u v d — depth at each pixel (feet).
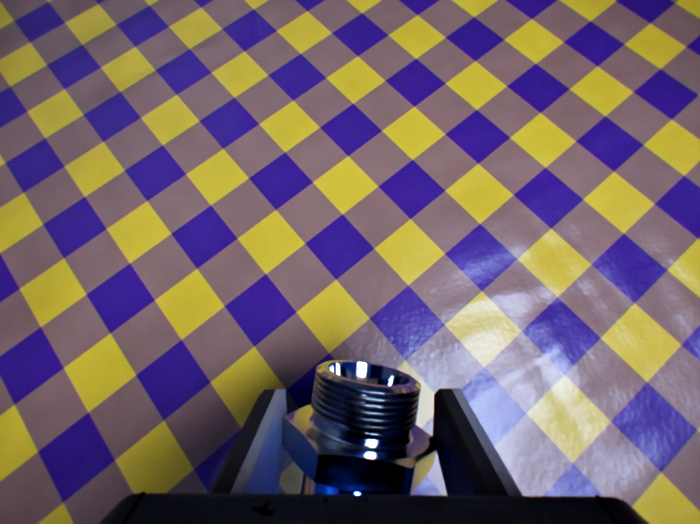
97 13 1.011
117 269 0.776
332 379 0.386
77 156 0.868
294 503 0.224
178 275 0.768
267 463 0.351
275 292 0.750
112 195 0.832
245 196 0.820
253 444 0.335
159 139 0.875
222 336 0.726
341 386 0.380
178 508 0.223
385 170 0.829
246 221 0.801
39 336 0.738
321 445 0.361
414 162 0.832
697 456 0.634
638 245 0.755
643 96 0.867
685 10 0.944
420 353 0.703
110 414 0.688
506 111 0.867
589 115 0.856
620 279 0.734
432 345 0.707
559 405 0.667
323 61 0.932
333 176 0.828
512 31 0.941
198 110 0.897
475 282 0.742
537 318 0.716
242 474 0.297
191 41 0.967
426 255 0.763
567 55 0.912
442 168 0.825
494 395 0.675
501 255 0.758
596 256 0.750
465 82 0.897
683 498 0.616
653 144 0.826
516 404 0.670
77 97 0.922
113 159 0.862
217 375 0.703
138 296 0.757
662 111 0.852
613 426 0.653
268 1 1.003
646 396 0.666
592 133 0.840
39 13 1.018
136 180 0.842
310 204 0.809
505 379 0.683
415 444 0.396
